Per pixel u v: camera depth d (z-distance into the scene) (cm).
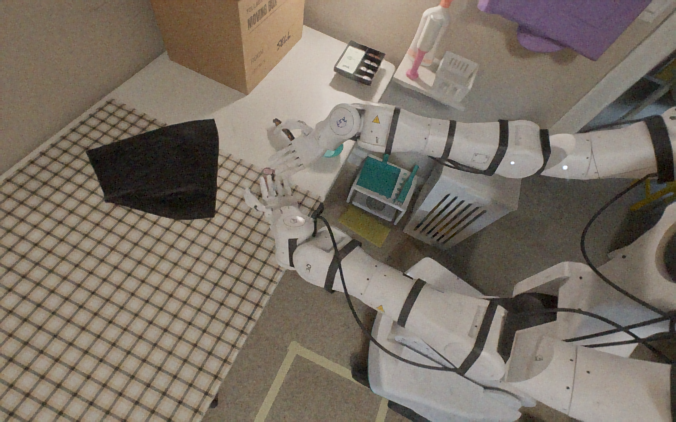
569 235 196.1
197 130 95.1
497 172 66.5
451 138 63.9
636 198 222.7
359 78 112.4
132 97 97.3
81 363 63.0
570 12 86.3
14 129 79.2
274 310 145.0
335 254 53.2
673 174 55.1
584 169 59.8
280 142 98.6
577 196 213.7
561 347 42.4
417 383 105.2
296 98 109.1
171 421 61.0
